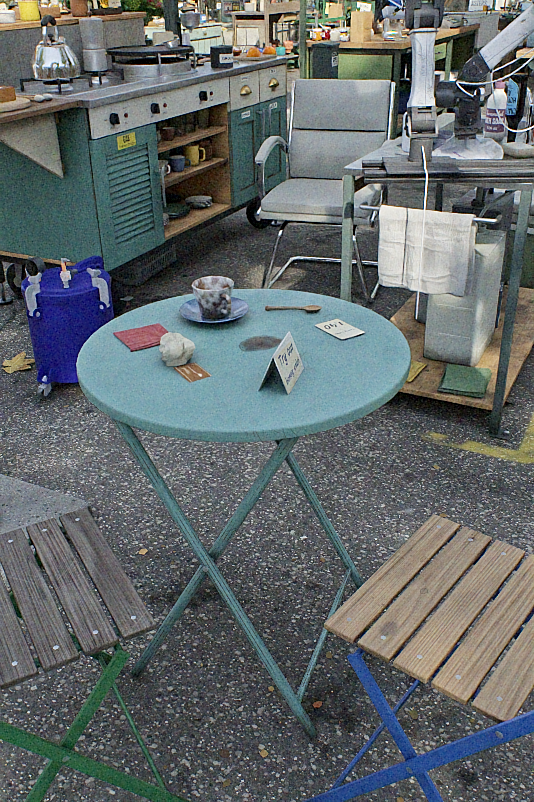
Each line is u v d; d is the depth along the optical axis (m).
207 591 1.903
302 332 1.478
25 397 2.804
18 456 2.459
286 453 1.265
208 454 2.446
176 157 3.727
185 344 1.351
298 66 12.335
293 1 11.384
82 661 1.716
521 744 1.510
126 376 1.331
